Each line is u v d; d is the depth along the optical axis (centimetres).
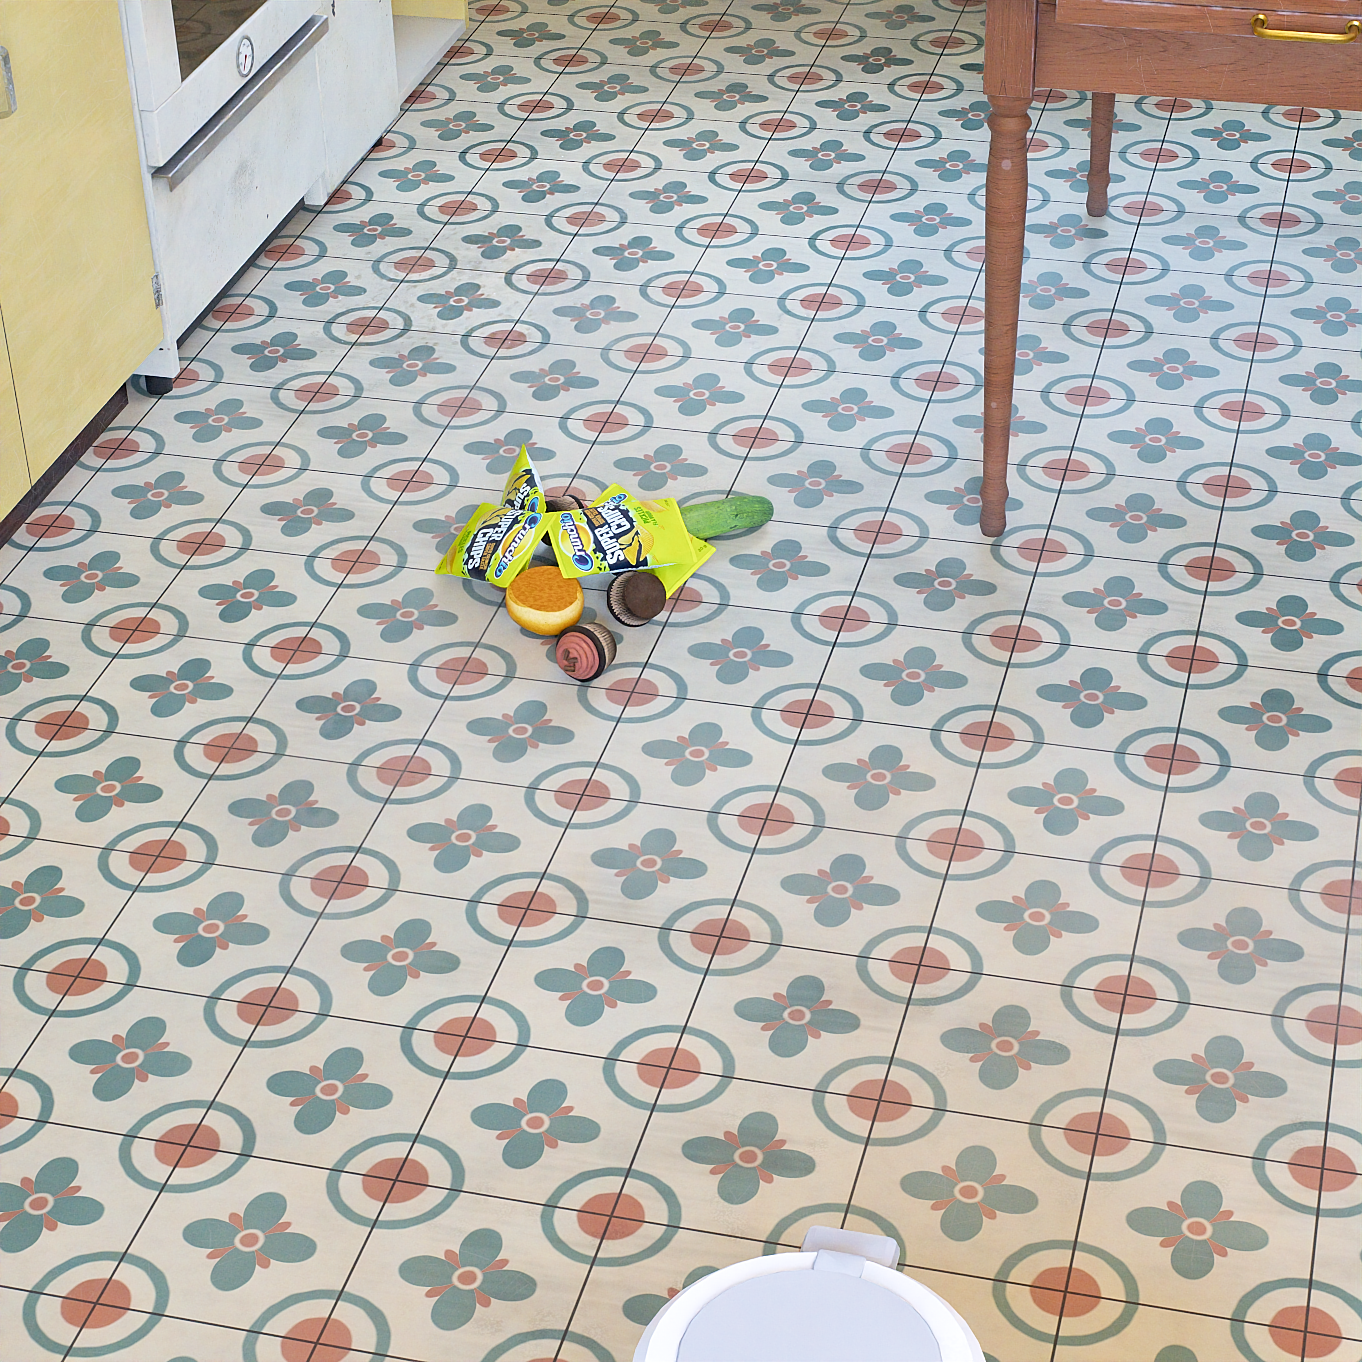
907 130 450.6
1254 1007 273.2
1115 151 442.0
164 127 360.9
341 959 282.4
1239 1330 238.9
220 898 291.0
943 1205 252.0
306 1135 261.4
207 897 291.2
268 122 398.3
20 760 312.2
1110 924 284.1
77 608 338.0
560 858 295.2
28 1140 261.7
